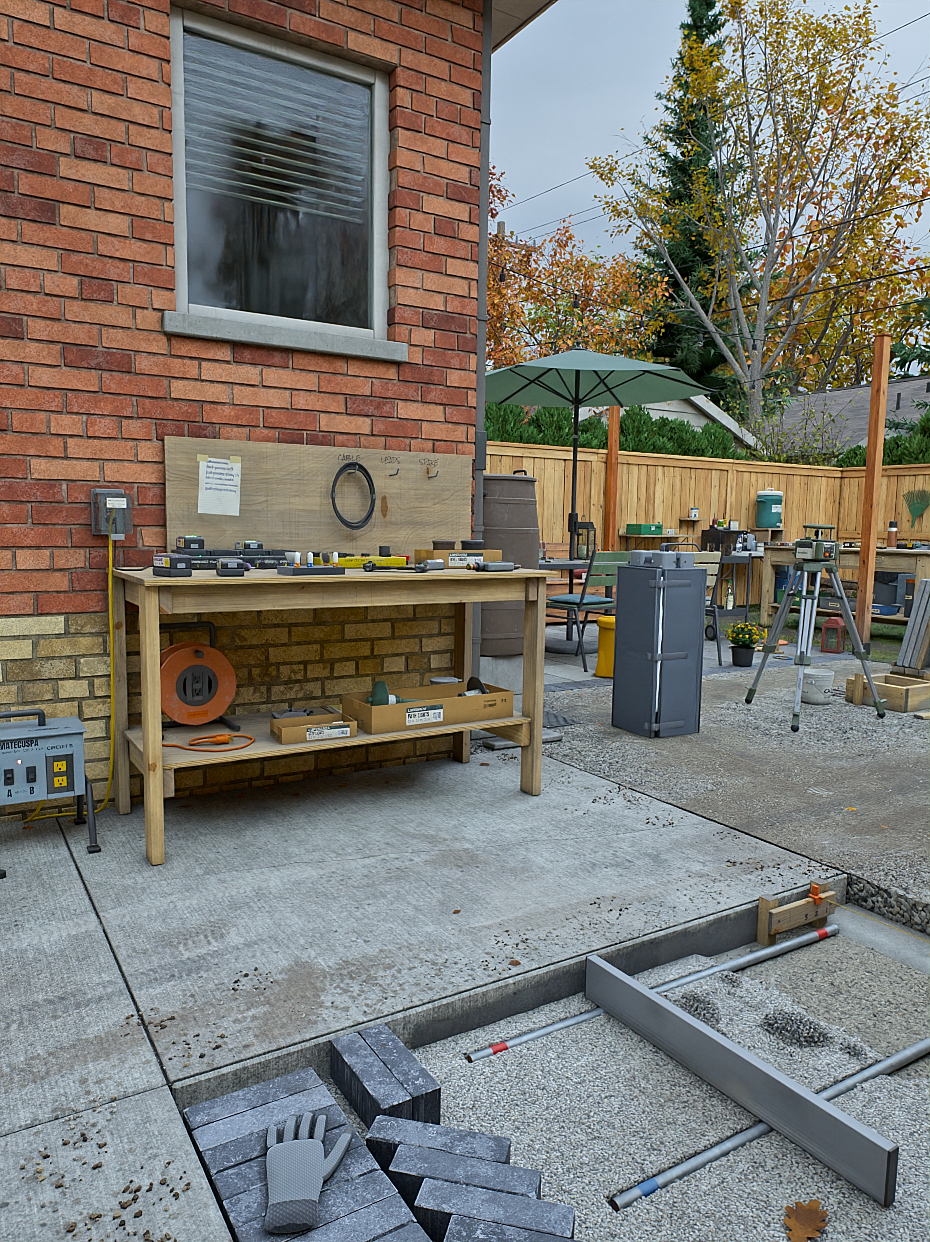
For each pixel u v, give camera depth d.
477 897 2.430
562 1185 1.487
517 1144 1.583
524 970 2.038
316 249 4.531
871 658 7.043
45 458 2.911
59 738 2.676
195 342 3.117
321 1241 1.262
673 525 10.468
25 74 2.765
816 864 2.712
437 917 2.303
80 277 2.908
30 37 2.756
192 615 3.213
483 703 3.262
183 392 3.113
